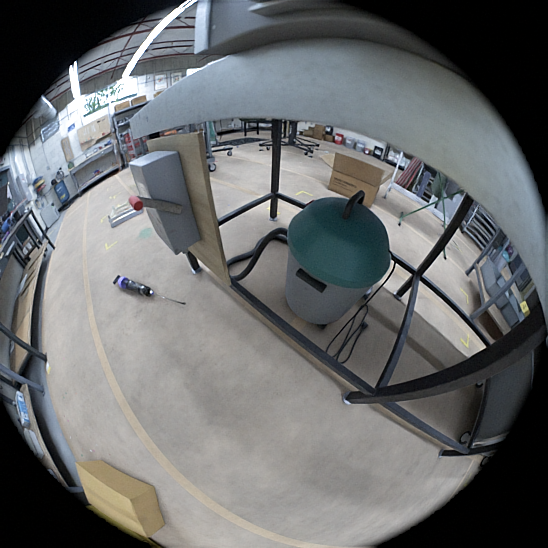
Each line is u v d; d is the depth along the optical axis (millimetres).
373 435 456
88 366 572
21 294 535
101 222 1444
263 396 606
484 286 685
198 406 565
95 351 635
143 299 861
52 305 757
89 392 484
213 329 779
